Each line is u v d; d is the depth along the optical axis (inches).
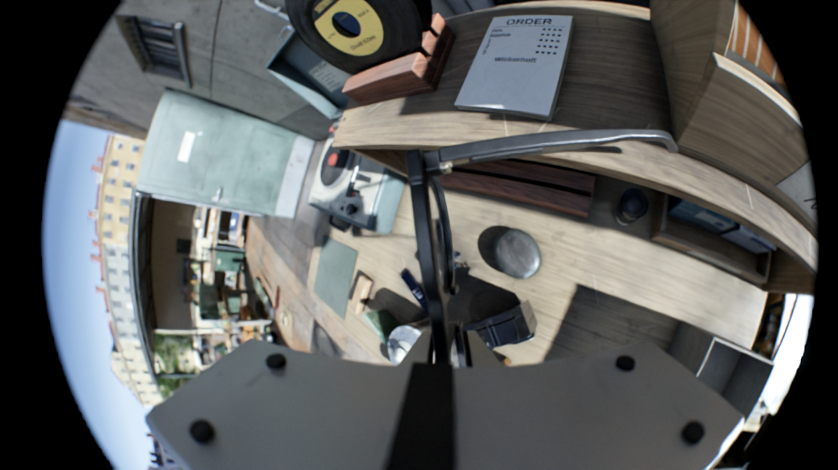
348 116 11.93
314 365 2.01
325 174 23.79
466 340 4.03
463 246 17.30
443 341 3.37
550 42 5.22
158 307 115.44
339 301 25.44
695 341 5.57
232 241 177.45
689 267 7.97
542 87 5.41
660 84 3.45
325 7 5.51
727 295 5.71
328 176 23.28
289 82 19.86
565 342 12.21
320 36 7.27
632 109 4.13
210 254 161.90
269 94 51.50
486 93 6.49
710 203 2.87
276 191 95.08
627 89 4.15
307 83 21.57
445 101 7.87
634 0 10.28
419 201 3.26
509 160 15.16
